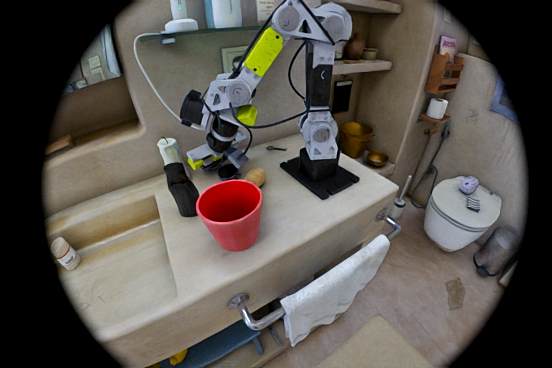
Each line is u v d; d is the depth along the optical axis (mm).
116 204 477
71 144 441
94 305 312
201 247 383
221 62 505
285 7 301
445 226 1042
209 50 475
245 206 409
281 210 456
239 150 507
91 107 496
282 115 689
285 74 616
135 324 272
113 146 468
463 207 1024
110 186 510
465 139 1241
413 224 1534
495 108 1008
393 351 895
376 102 1312
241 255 369
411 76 1061
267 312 971
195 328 353
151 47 407
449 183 1192
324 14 313
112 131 510
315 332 997
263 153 654
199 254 371
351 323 1023
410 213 1625
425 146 1492
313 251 436
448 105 1256
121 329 263
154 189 521
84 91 465
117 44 369
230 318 402
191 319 330
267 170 579
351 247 551
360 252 439
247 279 355
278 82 618
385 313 1052
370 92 1320
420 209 1656
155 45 409
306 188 514
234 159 491
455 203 1051
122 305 310
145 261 417
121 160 495
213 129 453
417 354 871
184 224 428
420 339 931
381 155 1387
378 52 1162
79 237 445
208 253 373
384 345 924
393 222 511
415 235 1453
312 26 323
